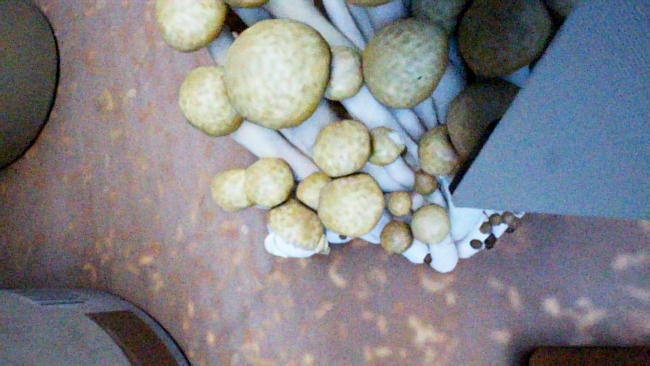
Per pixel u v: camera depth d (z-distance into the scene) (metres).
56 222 0.176
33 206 0.181
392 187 0.107
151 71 0.168
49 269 0.175
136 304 0.160
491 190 0.064
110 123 0.172
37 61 0.174
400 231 0.104
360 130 0.091
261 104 0.082
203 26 0.088
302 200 0.101
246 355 0.144
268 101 0.081
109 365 0.124
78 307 0.138
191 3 0.087
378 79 0.080
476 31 0.079
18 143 0.179
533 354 0.113
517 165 0.052
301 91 0.081
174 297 0.154
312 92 0.082
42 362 0.110
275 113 0.082
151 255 0.159
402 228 0.105
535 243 0.119
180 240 0.156
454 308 0.124
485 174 0.064
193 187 0.157
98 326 0.134
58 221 0.176
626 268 0.112
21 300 0.130
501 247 0.122
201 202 0.155
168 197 0.160
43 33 0.180
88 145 0.174
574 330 0.114
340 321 0.134
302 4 0.090
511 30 0.076
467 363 0.122
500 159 0.056
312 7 0.092
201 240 0.154
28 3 0.185
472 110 0.082
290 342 0.139
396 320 0.129
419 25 0.079
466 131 0.083
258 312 0.144
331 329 0.135
